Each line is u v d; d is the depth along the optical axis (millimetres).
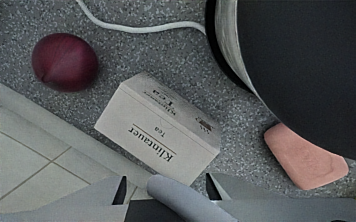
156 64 326
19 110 363
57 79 282
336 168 298
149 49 321
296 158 302
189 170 278
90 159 360
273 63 90
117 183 124
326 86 88
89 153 364
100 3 315
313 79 88
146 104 263
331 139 96
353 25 80
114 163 366
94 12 319
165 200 59
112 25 312
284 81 91
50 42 283
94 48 334
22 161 303
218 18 191
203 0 293
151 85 301
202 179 366
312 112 93
